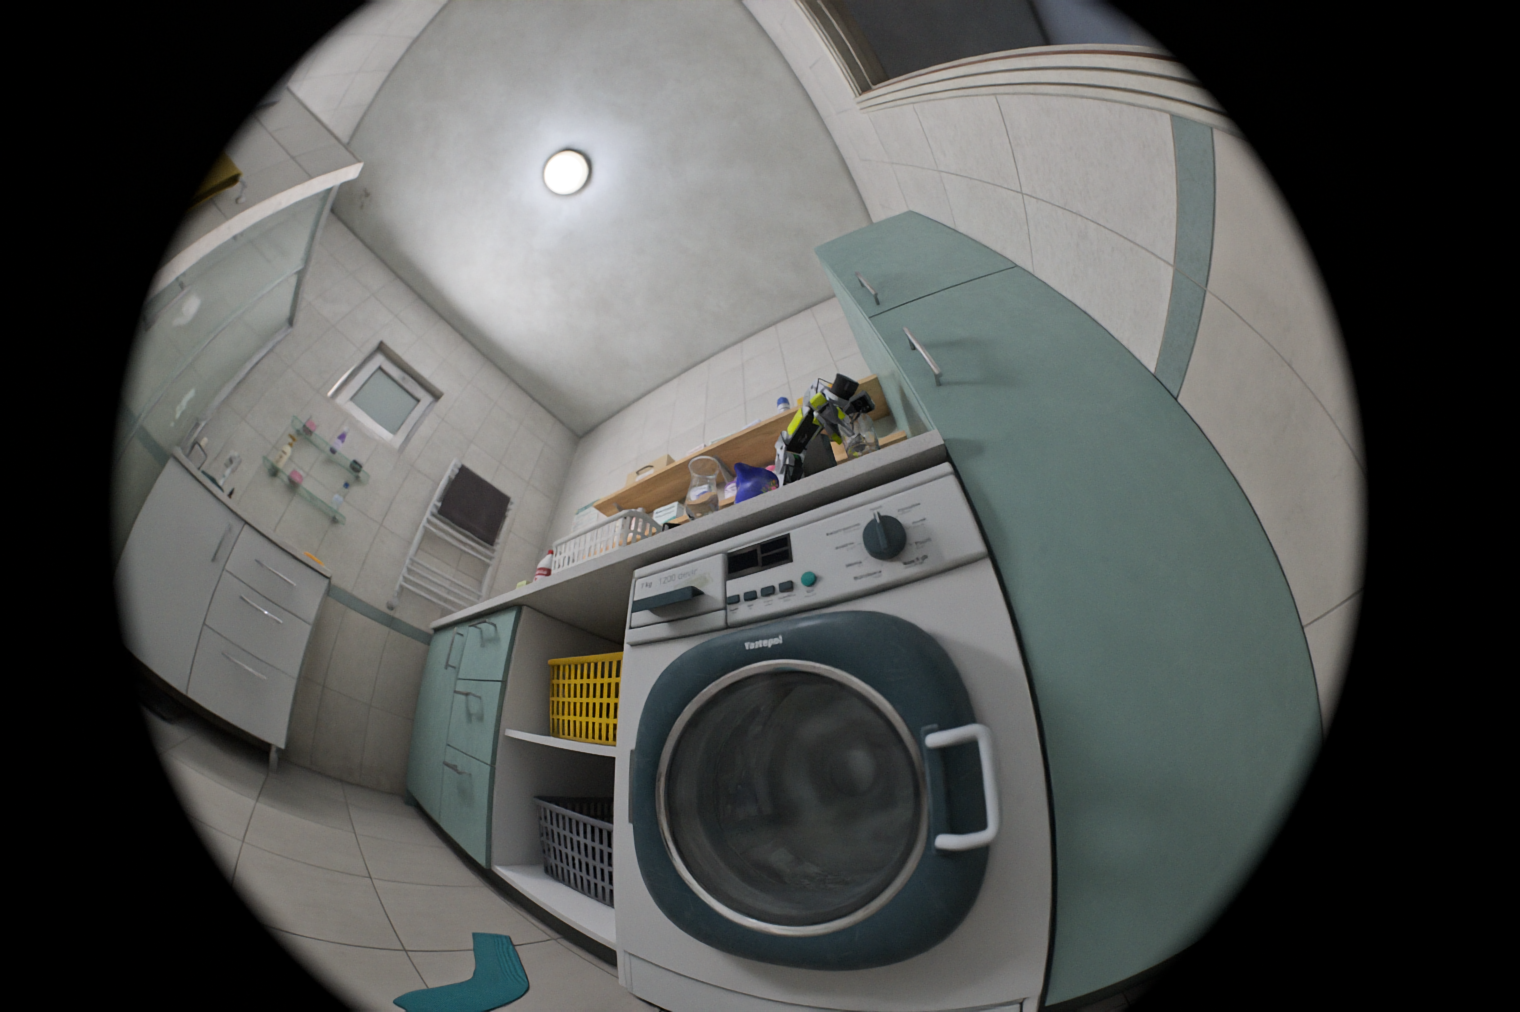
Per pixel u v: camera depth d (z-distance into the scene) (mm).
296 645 617
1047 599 326
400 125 687
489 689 821
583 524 2123
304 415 953
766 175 1417
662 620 606
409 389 1640
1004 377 497
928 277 739
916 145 656
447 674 1030
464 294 1760
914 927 174
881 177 1067
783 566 536
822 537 526
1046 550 352
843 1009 145
